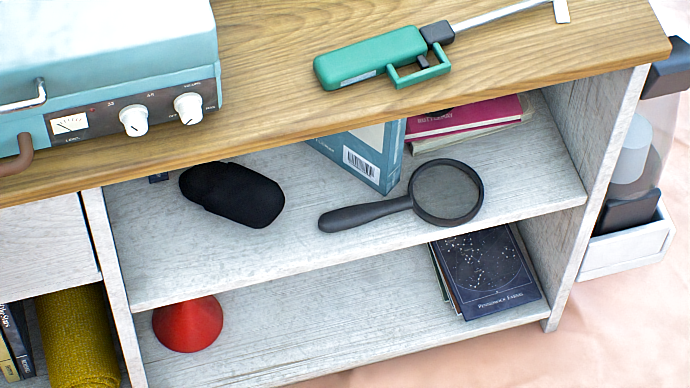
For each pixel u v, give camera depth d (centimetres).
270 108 122.8
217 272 145.2
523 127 156.1
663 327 181.3
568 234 161.4
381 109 123.0
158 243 146.9
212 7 128.7
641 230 166.0
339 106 123.1
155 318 171.0
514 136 155.5
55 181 118.1
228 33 127.1
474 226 149.8
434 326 173.1
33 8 112.0
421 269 177.4
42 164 119.0
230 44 126.5
